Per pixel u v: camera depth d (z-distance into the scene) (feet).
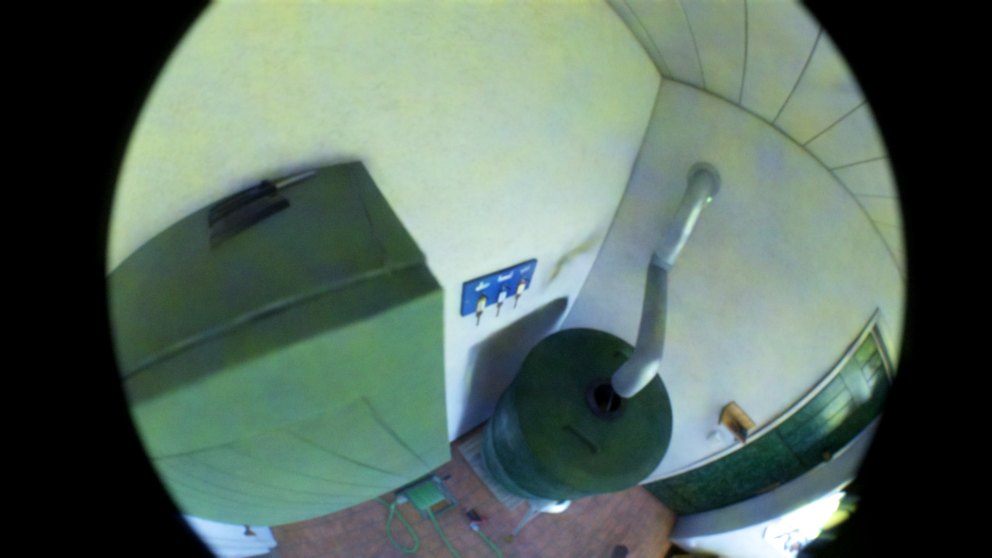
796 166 0.724
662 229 2.191
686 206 1.677
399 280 0.272
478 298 1.683
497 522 3.118
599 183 1.935
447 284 1.446
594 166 1.720
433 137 0.835
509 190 1.311
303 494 0.321
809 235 0.782
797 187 0.788
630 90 1.377
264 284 0.192
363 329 0.217
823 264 0.663
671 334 2.364
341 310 0.214
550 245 2.005
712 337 1.918
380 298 0.242
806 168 0.624
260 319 0.168
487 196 1.234
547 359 2.067
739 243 1.505
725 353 1.785
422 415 0.460
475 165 1.060
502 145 1.080
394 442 0.464
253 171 0.401
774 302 1.240
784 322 1.135
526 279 1.884
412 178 0.893
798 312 0.977
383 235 0.331
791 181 0.830
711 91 1.131
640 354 1.442
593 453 1.379
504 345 2.707
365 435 0.350
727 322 1.746
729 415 1.652
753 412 1.394
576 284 3.114
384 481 0.709
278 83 0.295
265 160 0.419
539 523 3.166
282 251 0.246
